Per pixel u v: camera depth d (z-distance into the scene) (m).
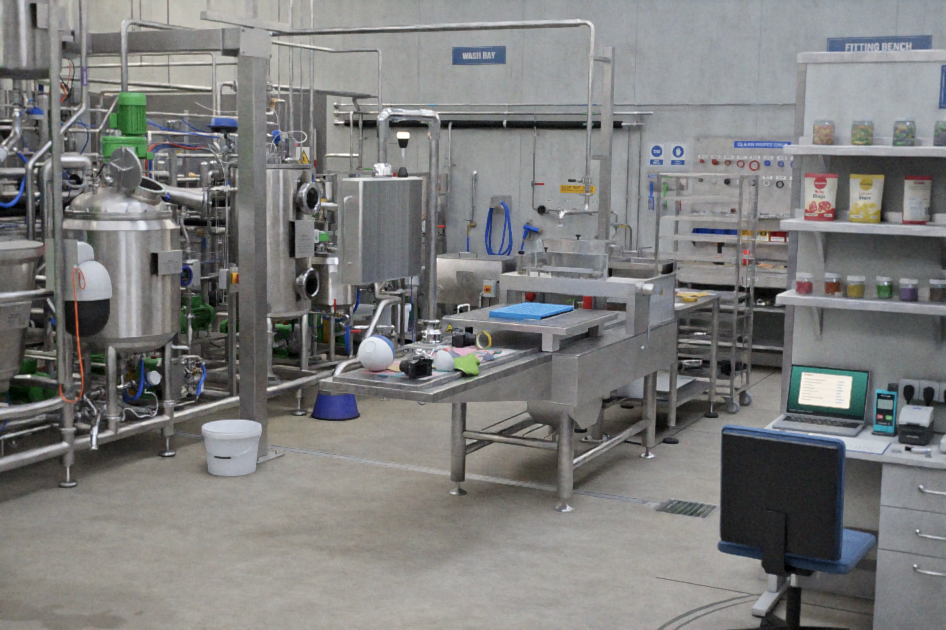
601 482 7.019
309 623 4.851
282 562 5.563
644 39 11.291
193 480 6.910
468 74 12.123
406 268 6.271
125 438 7.878
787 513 4.262
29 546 5.723
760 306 10.717
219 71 13.461
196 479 6.932
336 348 9.792
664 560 5.683
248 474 7.058
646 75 11.318
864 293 5.164
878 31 10.378
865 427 5.136
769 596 5.124
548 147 11.824
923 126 4.998
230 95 13.429
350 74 12.724
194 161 12.724
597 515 6.375
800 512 4.237
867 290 5.157
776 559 4.290
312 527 6.087
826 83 5.150
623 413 8.910
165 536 5.905
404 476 7.074
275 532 5.997
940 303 4.866
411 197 6.263
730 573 5.521
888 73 5.037
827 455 4.151
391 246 6.123
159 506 6.397
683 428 8.450
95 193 6.963
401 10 12.382
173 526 6.064
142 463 7.262
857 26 10.450
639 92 11.364
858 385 5.173
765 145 10.876
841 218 5.174
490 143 12.094
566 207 11.805
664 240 11.404
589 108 7.495
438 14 12.202
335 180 9.938
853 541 4.488
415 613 4.976
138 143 7.139
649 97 11.327
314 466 7.263
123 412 7.174
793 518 4.254
